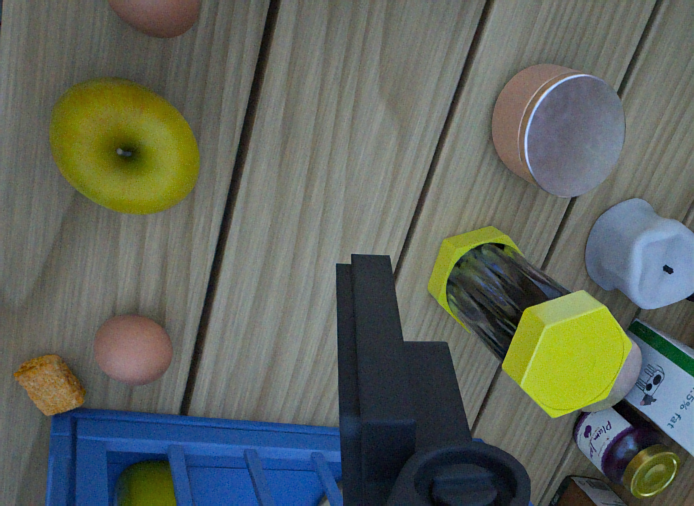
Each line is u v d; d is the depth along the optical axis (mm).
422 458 63
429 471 65
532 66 447
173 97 379
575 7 451
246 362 486
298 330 491
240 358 483
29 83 348
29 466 458
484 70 447
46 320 413
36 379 409
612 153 458
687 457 683
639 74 499
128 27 353
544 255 551
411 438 64
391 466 66
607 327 413
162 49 365
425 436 74
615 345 425
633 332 632
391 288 83
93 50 352
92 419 446
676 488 691
